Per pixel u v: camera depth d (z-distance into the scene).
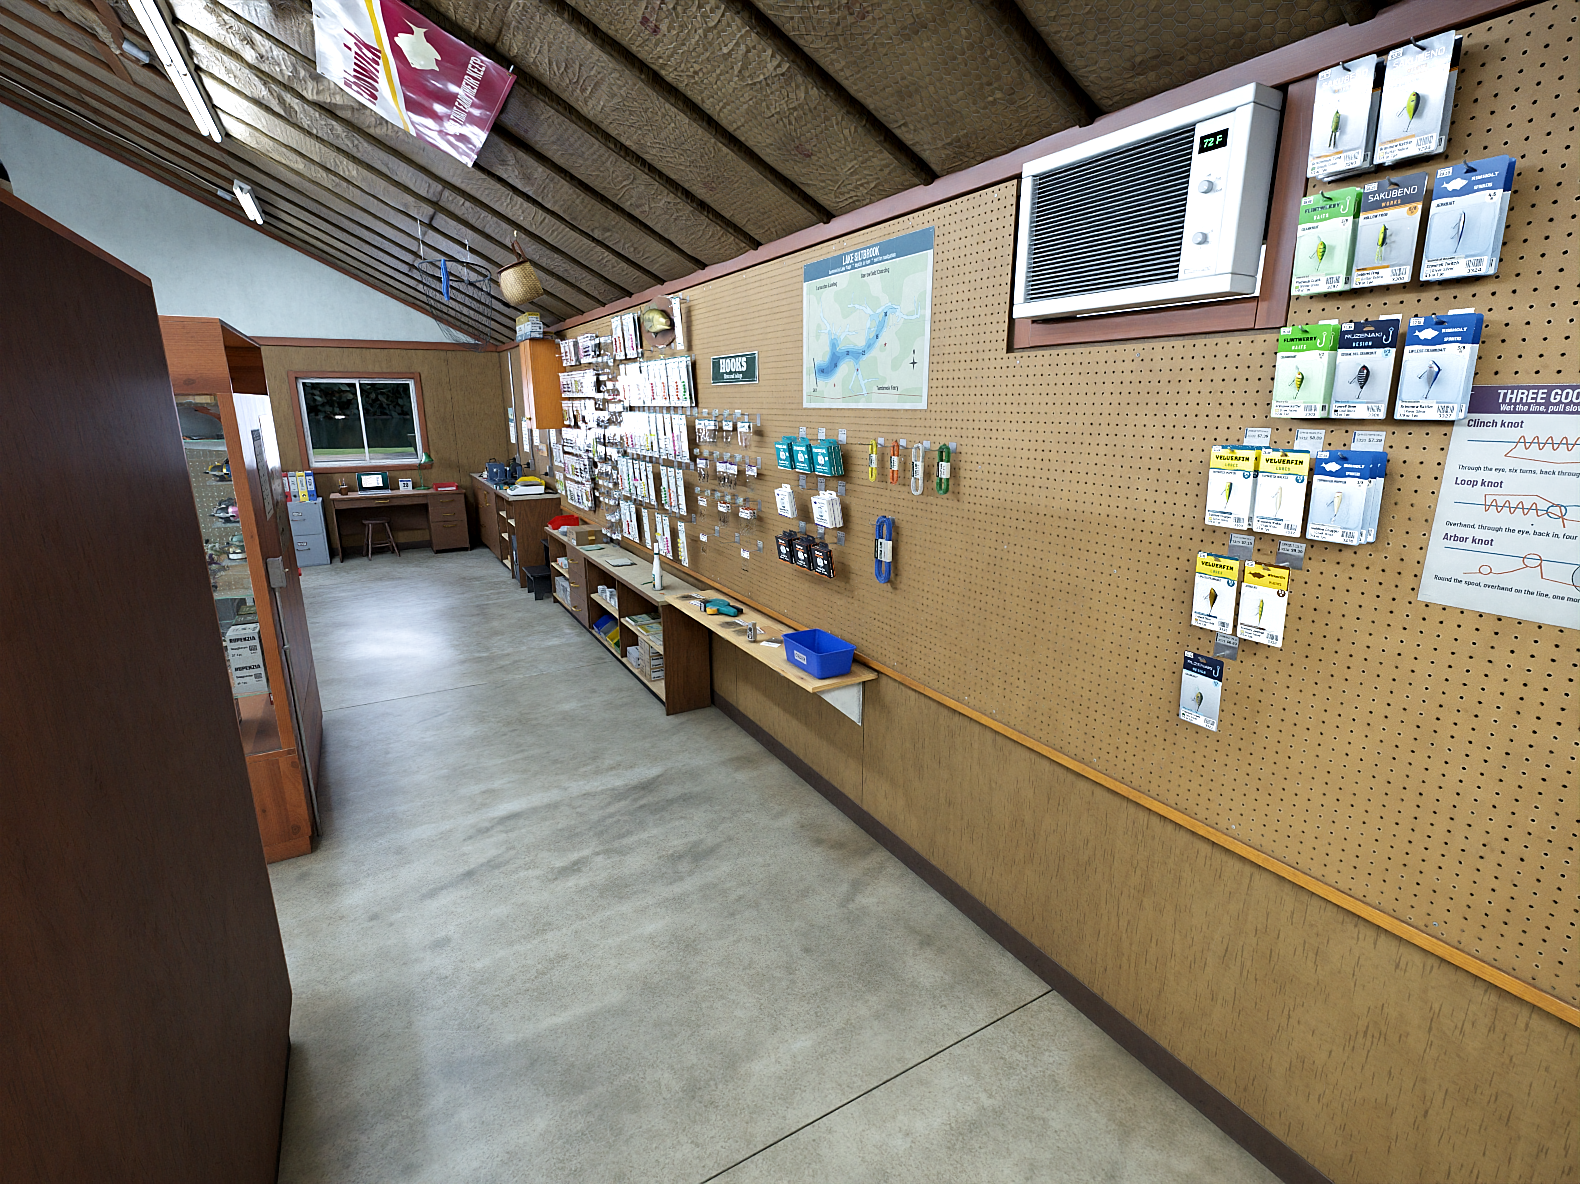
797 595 3.383
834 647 3.035
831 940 2.532
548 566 7.183
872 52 1.882
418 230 5.363
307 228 6.912
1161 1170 1.774
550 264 4.863
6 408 0.887
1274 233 1.504
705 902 2.726
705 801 3.413
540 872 2.903
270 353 8.168
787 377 3.221
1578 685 1.192
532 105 2.886
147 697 1.246
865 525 2.858
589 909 2.691
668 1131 1.872
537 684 4.830
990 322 2.176
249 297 7.978
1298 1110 1.697
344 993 2.312
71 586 1.001
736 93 2.291
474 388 9.246
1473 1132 1.410
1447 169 1.199
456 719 4.302
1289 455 1.445
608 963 2.432
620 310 5.036
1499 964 1.324
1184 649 1.773
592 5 2.169
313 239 7.289
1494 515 1.254
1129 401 1.818
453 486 9.240
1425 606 1.354
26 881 0.780
